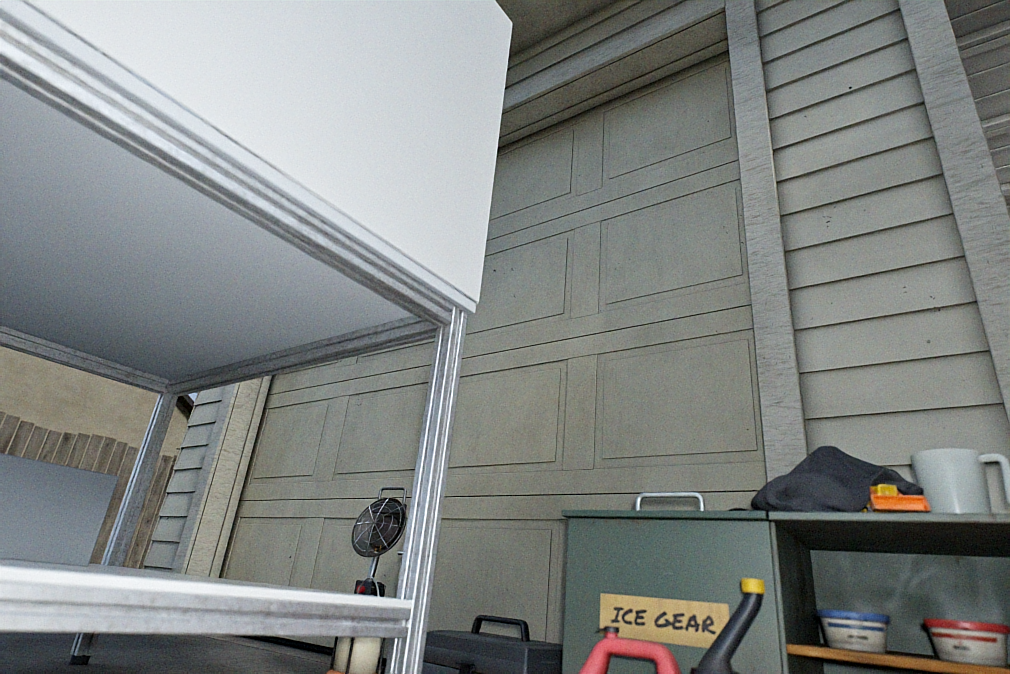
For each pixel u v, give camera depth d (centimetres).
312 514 252.0
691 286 188.2
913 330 133.6
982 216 130.8
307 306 121.0
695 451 166.9
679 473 167.1
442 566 202.5
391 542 162.9
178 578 81.1
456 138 121.0
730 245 185.3
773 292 151.9
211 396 312.3
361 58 102.3
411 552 97.3
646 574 94.2
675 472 167.9
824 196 157.6
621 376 190.1
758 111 175.8
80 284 121.4
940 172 142.7
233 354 151.9
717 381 171.0
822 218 156.0
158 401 176.9
